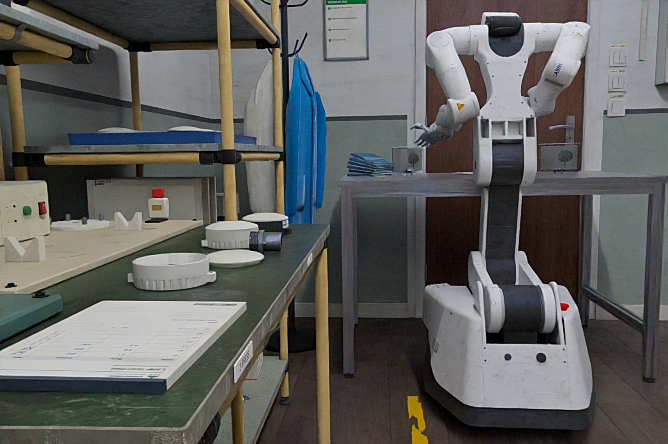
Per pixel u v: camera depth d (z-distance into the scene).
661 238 2.289
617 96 3.109
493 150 2.116
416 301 3.305
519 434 1.940
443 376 2.031
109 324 0.522
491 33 2.164
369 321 3.262
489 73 2.132
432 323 2.210
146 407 0.367
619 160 3.146
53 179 1.694
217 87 3.269
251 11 1.601
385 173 2.715
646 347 2.344
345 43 3.183
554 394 1.853
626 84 3.100
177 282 0.684
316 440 1.917
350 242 2.371
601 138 3.141
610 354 2.688
